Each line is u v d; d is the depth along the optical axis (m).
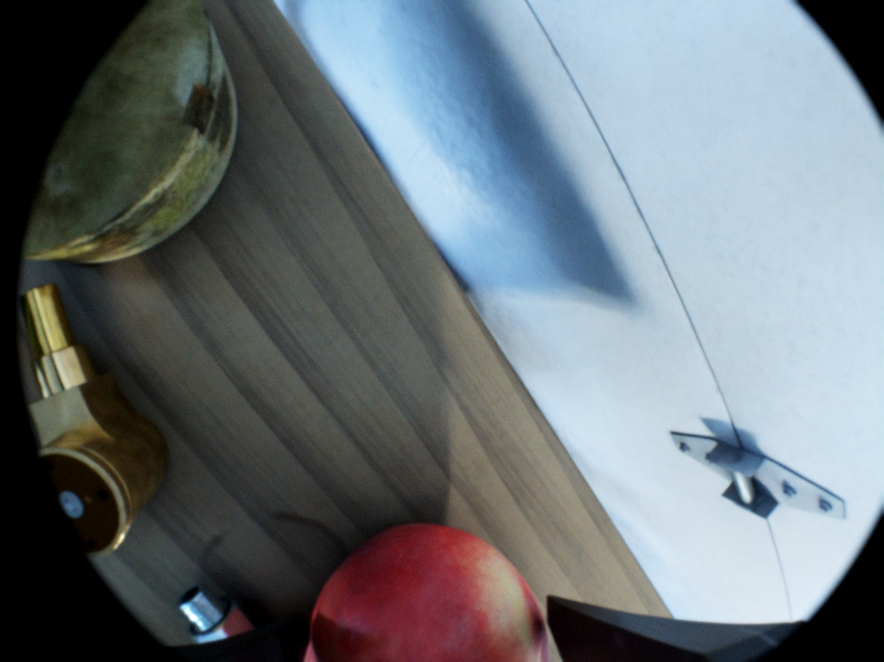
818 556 0.302
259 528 0.145
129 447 0.109
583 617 0.099
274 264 0.142
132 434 0.115
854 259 0.160
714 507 0.424
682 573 0.678
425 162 0.493
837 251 0.165
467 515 0.176
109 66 0.084
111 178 0.088
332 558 0.156
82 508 0.090
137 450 0.112
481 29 0.267
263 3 0.132
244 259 0.138
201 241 0.132
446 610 0.104
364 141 0.150
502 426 0.179
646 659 0.074
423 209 0.609
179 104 0.093
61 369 0.101
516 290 0.510
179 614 0.134
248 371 0.141
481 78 0.304
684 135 0.198
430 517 0.170
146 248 0.123
